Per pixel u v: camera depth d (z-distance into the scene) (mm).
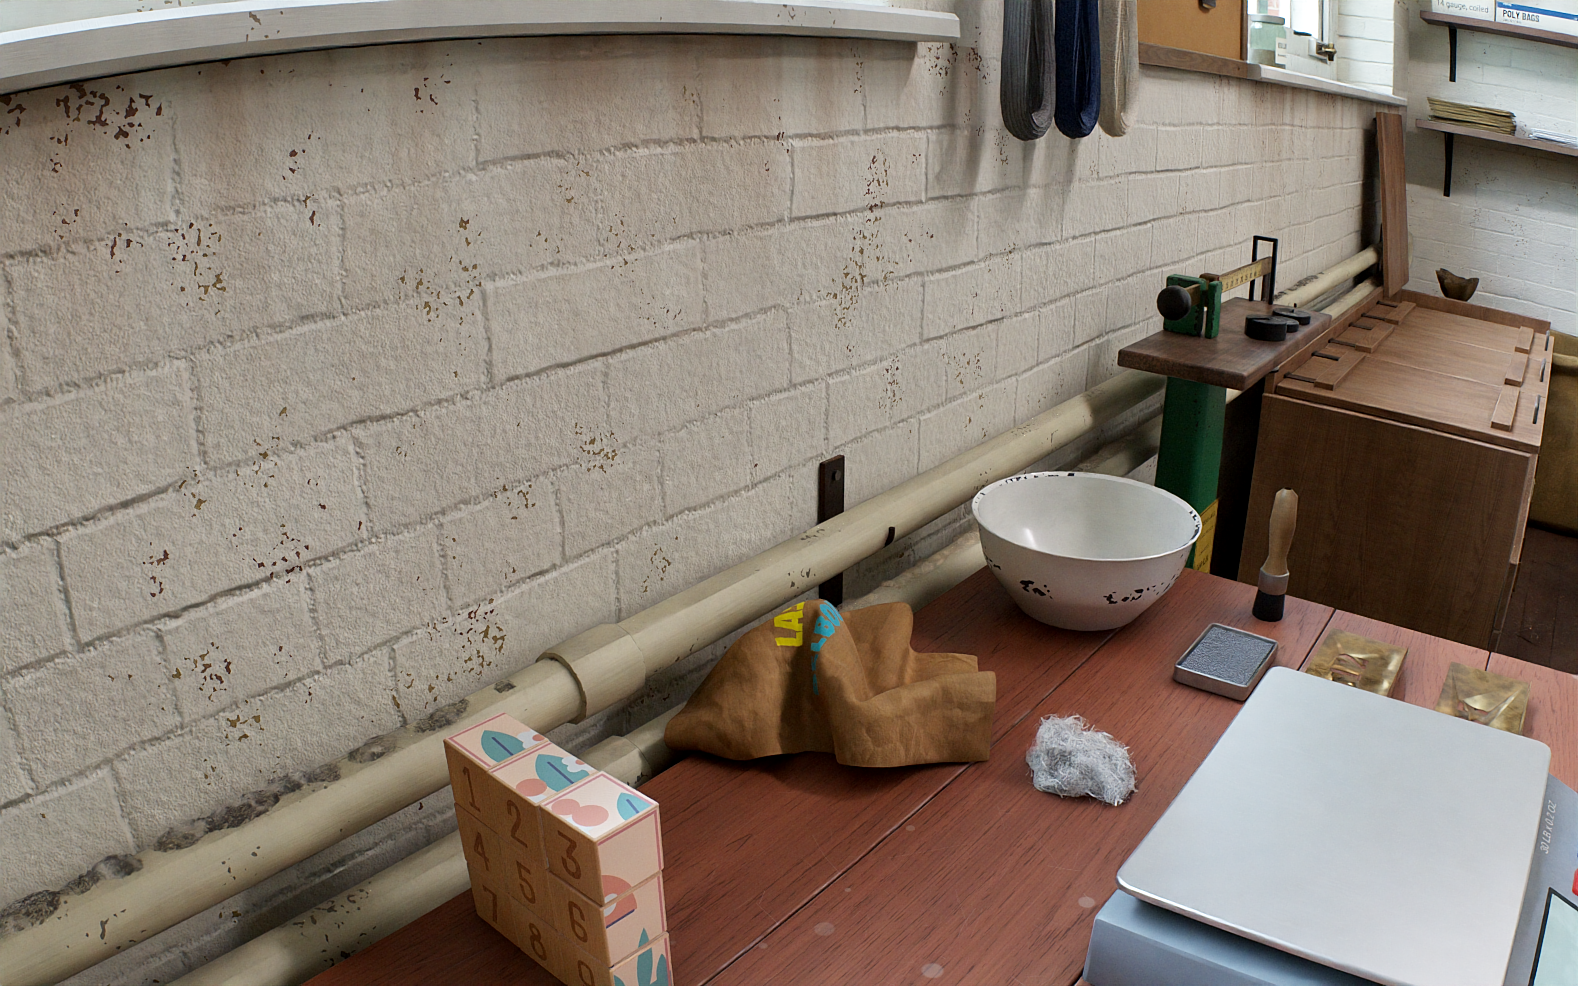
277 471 644
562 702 786
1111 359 1593
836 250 1030
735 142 893
